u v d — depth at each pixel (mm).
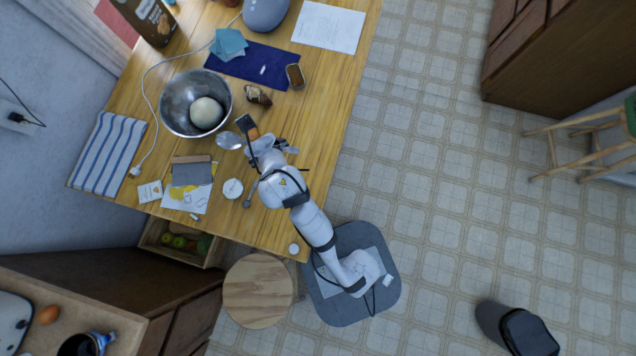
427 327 1560
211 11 1156
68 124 1016
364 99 1896
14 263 886
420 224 1693
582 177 1737
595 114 1369
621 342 1520
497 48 1667
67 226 1128
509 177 1747
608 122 1511
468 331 1550
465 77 1917
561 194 1715
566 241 1650
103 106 1134
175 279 1210
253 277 1151
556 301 1575
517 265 1625
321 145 1008
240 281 1149
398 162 1787
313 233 595
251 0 1084
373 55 1974
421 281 1617
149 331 833
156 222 1578
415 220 1699
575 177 1738
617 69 1335
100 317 763
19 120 813
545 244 1649
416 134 1828
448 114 1856
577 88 1522
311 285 1345
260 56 1095
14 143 869
